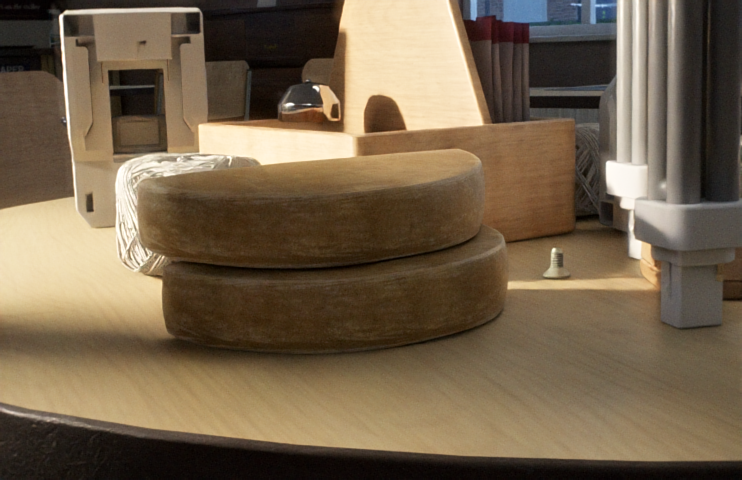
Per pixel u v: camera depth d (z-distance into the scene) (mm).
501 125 601
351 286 394
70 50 672
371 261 410
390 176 428
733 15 398
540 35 6024
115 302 493
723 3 397
